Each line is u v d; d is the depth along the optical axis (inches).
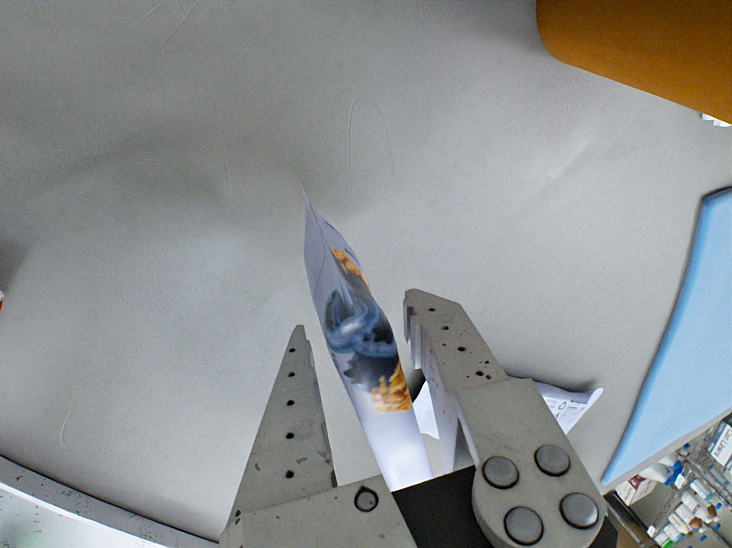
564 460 2.84
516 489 2.76
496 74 6.43
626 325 10.99
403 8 5.55
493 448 3.03
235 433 8.26
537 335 9.86
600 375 11.77
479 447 3.05
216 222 6.15
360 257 7.24
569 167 7.78
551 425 3.14
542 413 3.24
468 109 6.57
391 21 5.59
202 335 6.97
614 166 8.14
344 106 5.94
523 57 6.44
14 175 4.96
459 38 5.99
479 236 7.86
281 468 3.47
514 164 7.34
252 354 7.48
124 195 5.55
